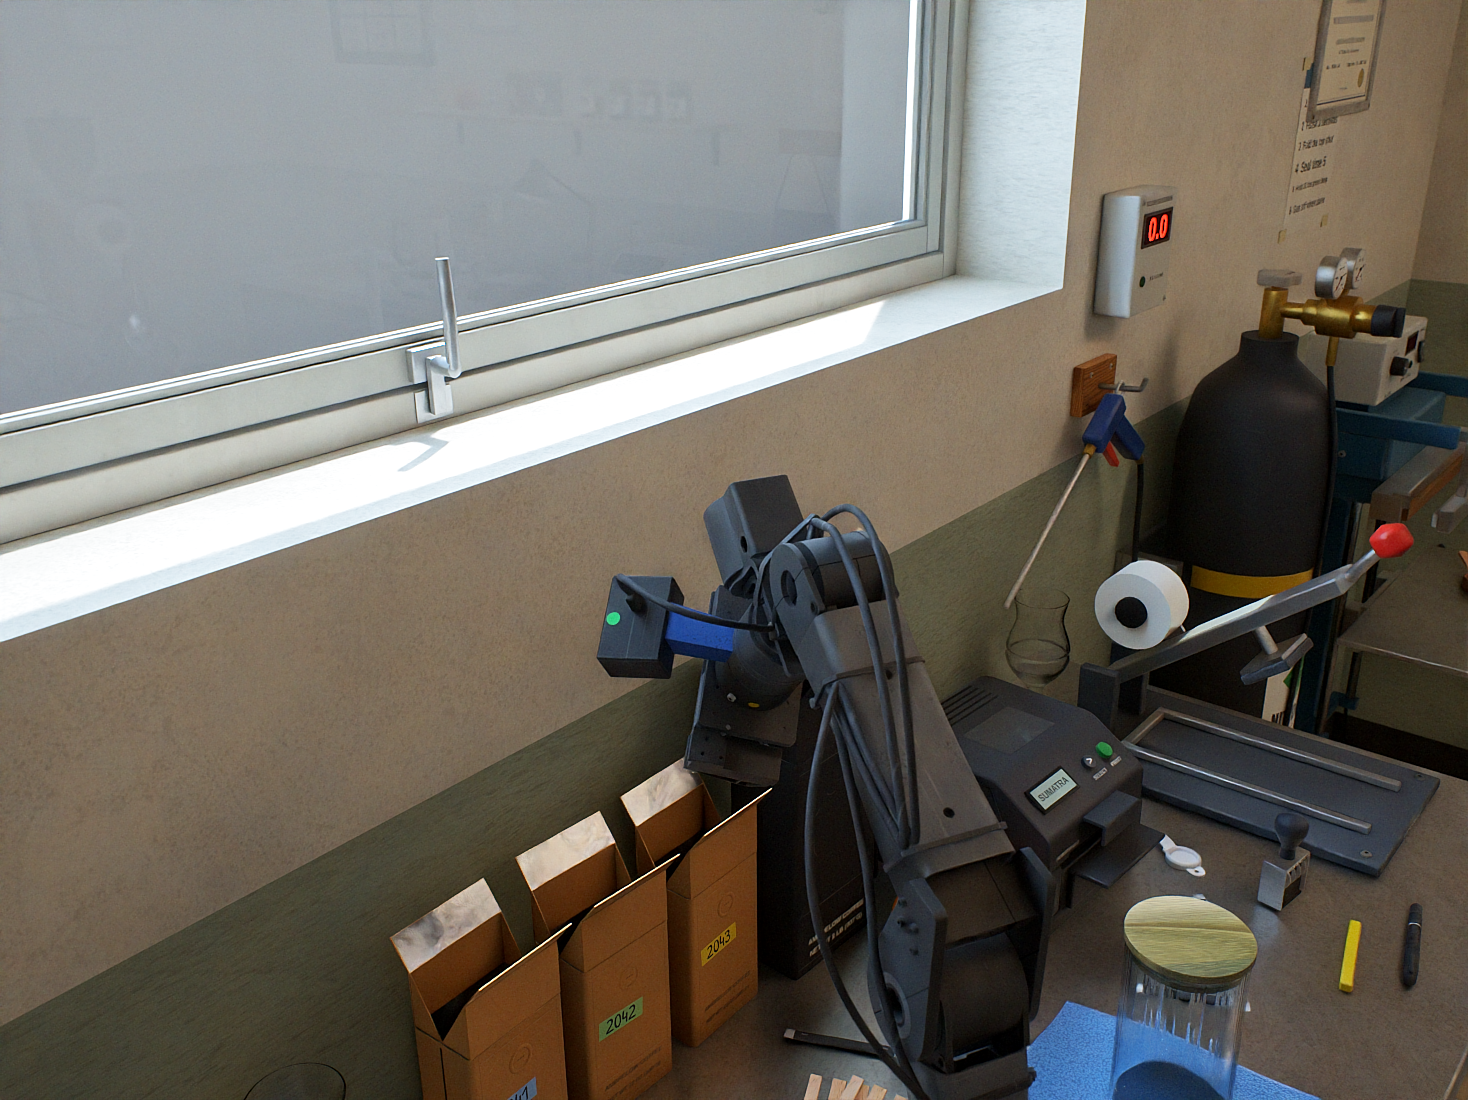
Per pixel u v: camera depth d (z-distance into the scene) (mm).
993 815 769
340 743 1027
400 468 1110
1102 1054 1249
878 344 1496
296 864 1022
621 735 1284
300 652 980
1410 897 1467
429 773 1105
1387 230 2854
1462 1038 1271
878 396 1494
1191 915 1149
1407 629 2318
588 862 1179
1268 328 2004
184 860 946
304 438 1128
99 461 1006
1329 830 1559
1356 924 1407
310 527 986
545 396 1311
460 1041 1024
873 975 775
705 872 1209
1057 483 1902
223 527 988
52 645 838
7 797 839
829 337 1530
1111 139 1785
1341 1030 1280
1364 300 2846
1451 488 3157
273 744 980
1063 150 1721
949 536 1695
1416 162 2898
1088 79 1698
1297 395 1974
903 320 1607
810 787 751
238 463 1086
